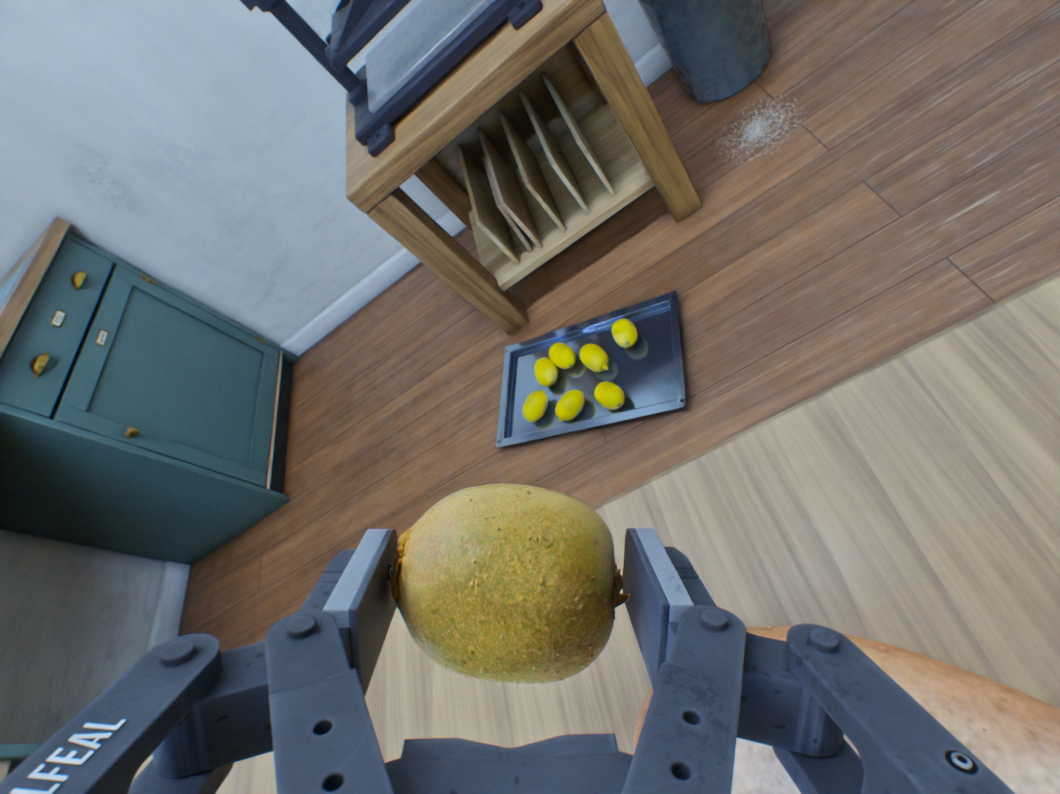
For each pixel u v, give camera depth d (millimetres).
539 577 120
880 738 79
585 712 215
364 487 1743
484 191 1621
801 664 95
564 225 1502
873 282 1113
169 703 83
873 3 1428
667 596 114
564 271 1653
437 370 1792
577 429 1345
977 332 196
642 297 1437
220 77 1545
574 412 1354
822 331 1129
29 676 1609
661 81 1786
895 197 1165
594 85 1597
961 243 1050
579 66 1571
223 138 1668
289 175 1797
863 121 1291
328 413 2049
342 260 2085
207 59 1506
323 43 1203
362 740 71
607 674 217
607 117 1616
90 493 1668
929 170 1149
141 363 1740
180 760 91
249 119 1643
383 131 1194
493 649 119
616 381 1366
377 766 67
